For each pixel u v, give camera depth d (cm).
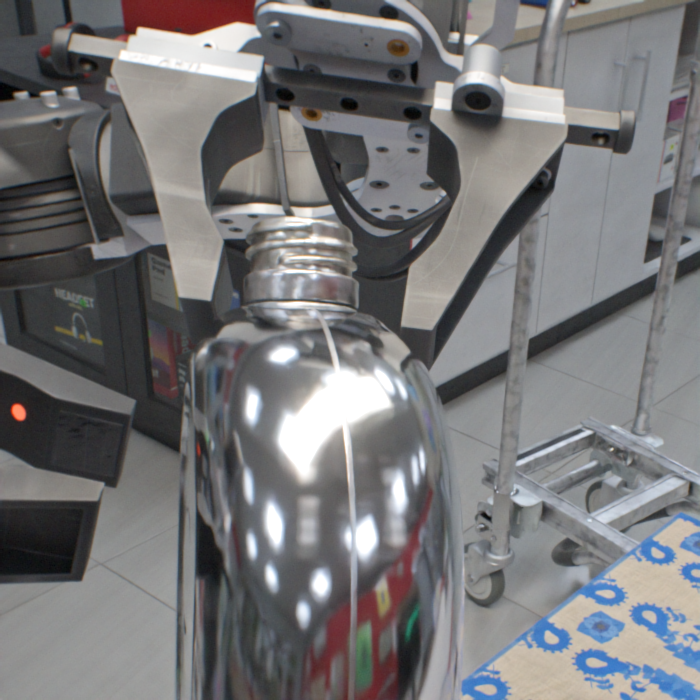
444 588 25.4
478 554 218.1
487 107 35.5
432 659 25.1
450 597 25.7
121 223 65.5
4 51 250.1
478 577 220.3
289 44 36.3
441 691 25.6
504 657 93.9
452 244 33.6
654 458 224.3
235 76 35.6
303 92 36.8
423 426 26.7
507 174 34.8
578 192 299.5
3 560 29.6
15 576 29.3
